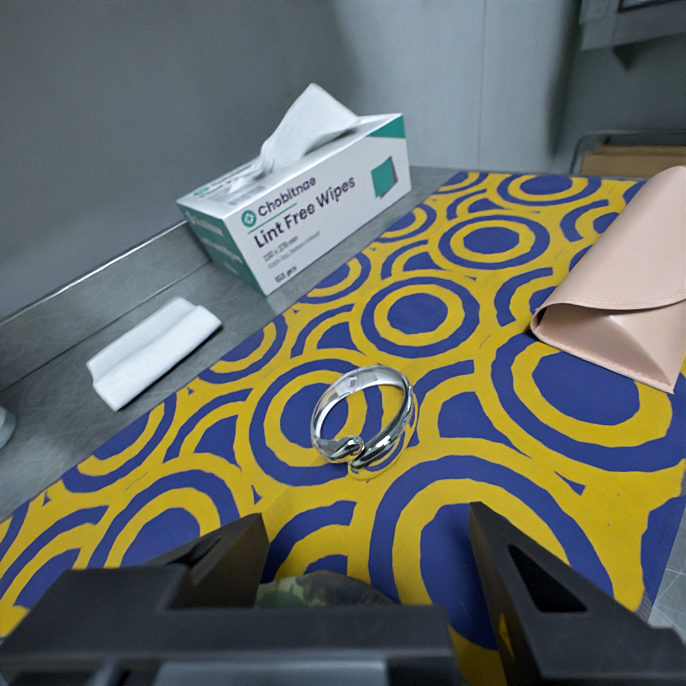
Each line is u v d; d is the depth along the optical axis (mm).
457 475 159
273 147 326
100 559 177
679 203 201
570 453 152
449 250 296
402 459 171
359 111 537
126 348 314
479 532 98
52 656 56
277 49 415
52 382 319
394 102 580
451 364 206
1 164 297
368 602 123
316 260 351
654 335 162
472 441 168
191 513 182
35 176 314
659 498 132
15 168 303
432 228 332
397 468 169
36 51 285
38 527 203
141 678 59
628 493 136
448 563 135
